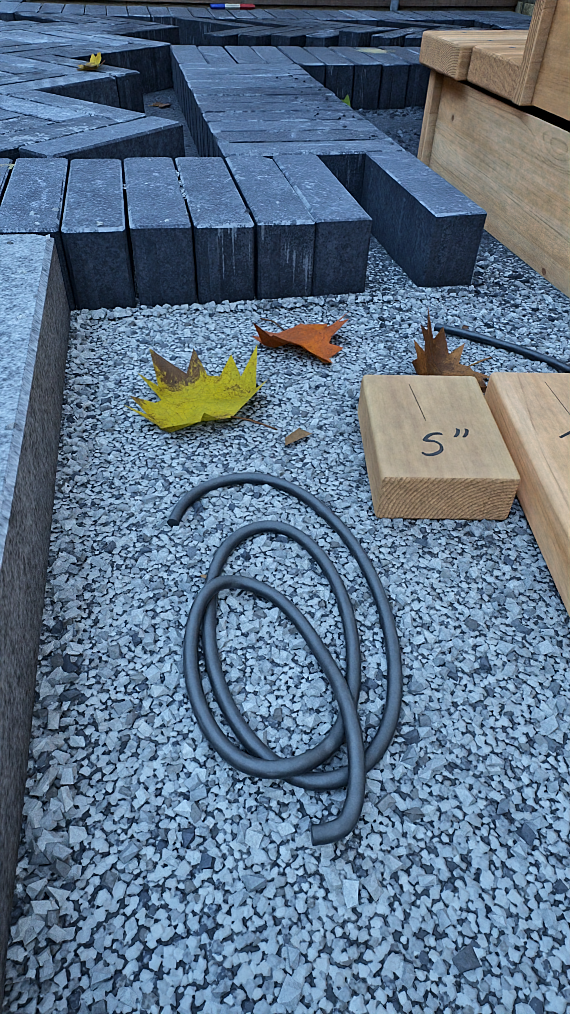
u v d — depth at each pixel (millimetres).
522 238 770
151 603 367
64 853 264
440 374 566
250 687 328
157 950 245
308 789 286
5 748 262
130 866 264
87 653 341
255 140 847
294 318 644
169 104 1344
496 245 810
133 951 244
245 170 744
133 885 260
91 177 707
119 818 279
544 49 698
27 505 348
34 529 358
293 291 668
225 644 348
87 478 448
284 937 249
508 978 242
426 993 237
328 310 660
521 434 440
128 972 239
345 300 671
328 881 262
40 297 483
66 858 267
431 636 352
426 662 343
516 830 280
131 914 253
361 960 244
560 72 675
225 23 1760
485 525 421
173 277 634
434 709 322
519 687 333
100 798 285
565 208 688
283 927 251
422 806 286
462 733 313
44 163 734
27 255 536
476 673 339
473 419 450
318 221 629
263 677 333
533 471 416
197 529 414
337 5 2150
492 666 342
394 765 300
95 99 1131
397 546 407
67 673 326
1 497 312
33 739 299
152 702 320
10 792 263
